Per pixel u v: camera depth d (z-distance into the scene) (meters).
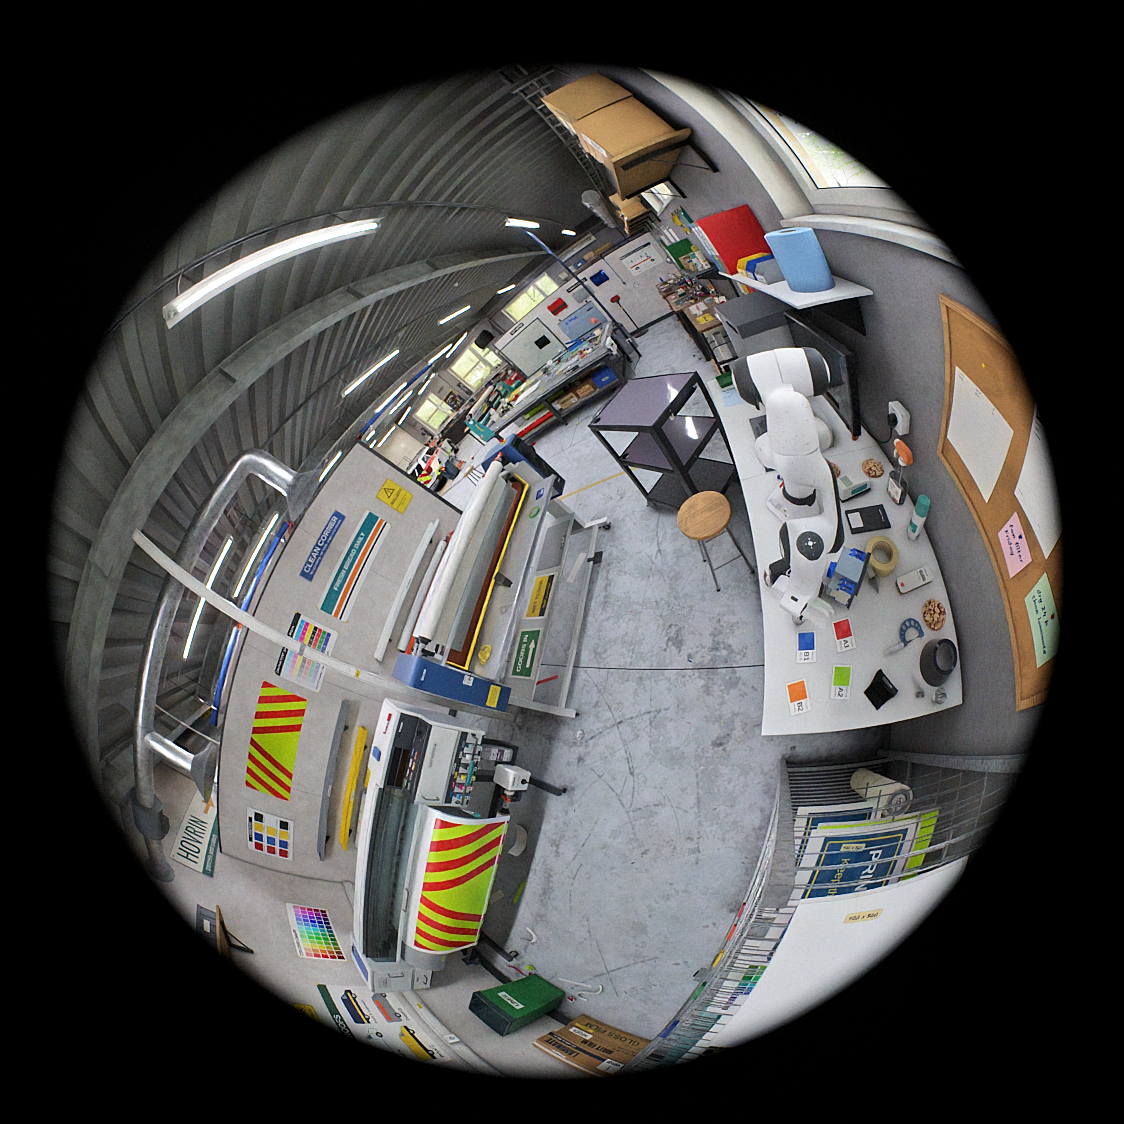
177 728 0.978
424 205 1.050
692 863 0.964
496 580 1.913
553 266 6.359
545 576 2.533
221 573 2.392
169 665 1.149
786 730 0.567
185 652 1.236
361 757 2.073
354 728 2.226
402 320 3.559
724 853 0.897
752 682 1.367
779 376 0.358
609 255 3.822
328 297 1.332
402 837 1.205
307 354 1.829
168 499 0.808
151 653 0.516
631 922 0.857
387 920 0.765
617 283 4.442
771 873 0.123
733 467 1.915
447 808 1.288
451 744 1.369
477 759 1.416
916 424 0.306
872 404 0.530
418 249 1.811
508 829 1.844
